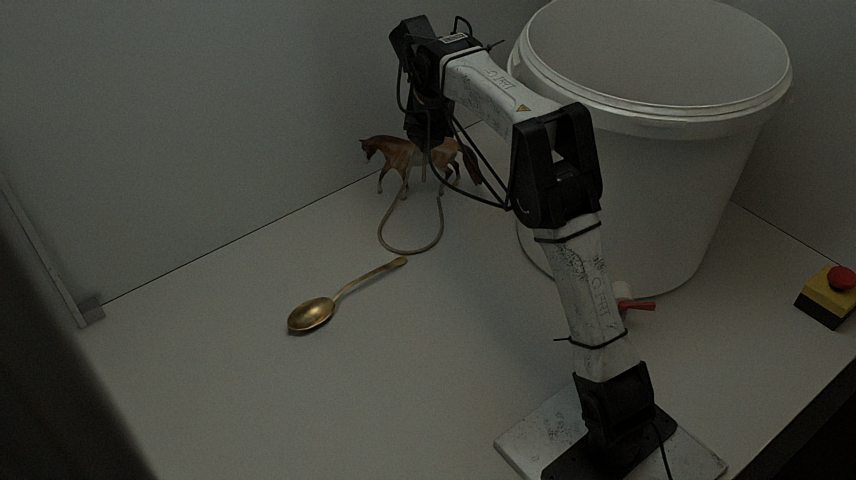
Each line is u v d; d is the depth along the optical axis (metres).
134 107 0.979
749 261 1.190
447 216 1.279
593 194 0.796
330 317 1.111
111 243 1.081
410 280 1.166
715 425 0.967
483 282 1.162
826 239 1.181
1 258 0.097
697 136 0.874
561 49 1.156
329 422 0.976
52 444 0.125
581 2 1.120
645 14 1.145
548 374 1.030
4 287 0.100
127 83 0.953
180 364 1.049
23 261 0.101
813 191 1.161
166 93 0.998
